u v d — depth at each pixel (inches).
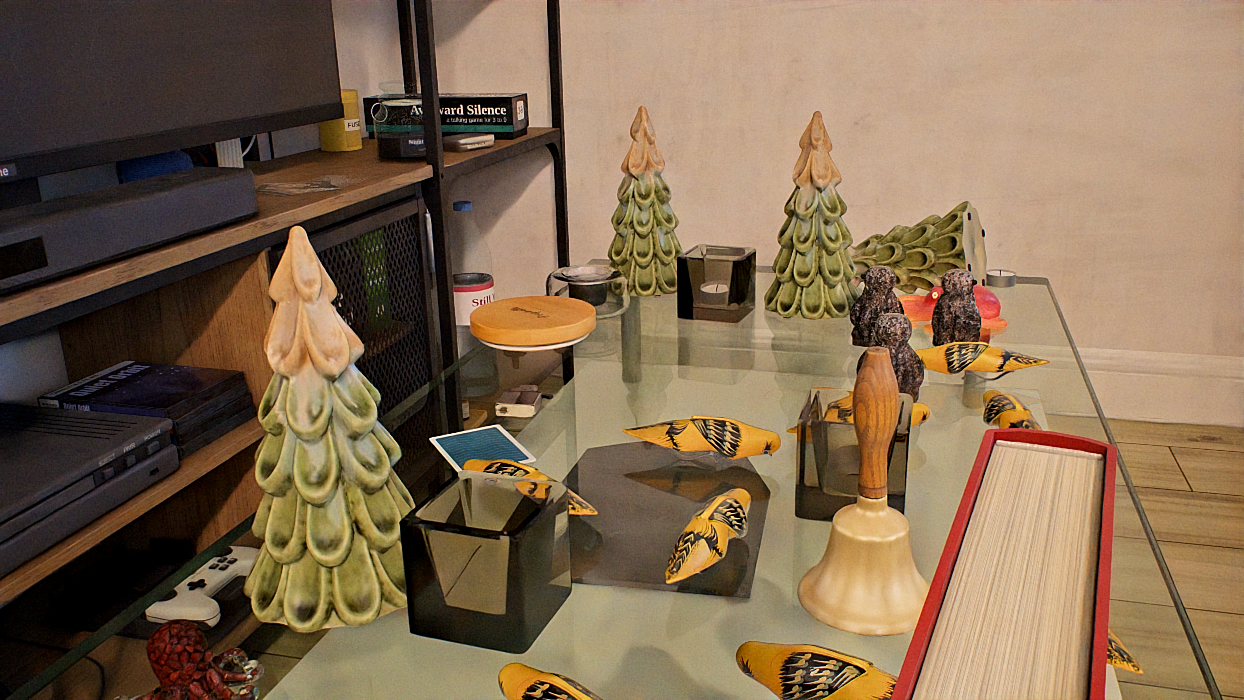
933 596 7.89
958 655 7.37
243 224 44.99
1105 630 7.42
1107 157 76.09
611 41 82.99
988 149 78.05
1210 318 77.58
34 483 37.13
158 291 49.89
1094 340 80.22
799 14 78.67
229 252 45.18
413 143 64.58
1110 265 78.28
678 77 82.46
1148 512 65.52
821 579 24.61
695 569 25.02
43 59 40.58
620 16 82.21
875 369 22.95
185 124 48.53
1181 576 58.23
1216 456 73.30
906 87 78.24
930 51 77.05
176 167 52.31
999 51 75.84
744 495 28.08
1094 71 74.62
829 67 79.25
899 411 33.44
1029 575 8.38
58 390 47.10
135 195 38.85
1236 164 74.06
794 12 78.72
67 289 35.70
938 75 77.41
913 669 7.03
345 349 23.67
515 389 38.34
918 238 49.45
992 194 78.94
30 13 39.88
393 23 84.72
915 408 33.80
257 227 45.68
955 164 78.99
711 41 80.96
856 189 81.47
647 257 51.20
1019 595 8.10
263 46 53.82
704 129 83.16
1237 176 74.27
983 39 75.88
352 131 71.64
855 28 77.93
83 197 38.39
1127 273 78.14
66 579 52.51
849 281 47.94
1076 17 73.88
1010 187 78.46
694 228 85.85
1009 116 76.98
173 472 43.72
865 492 23.93
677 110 83.27
